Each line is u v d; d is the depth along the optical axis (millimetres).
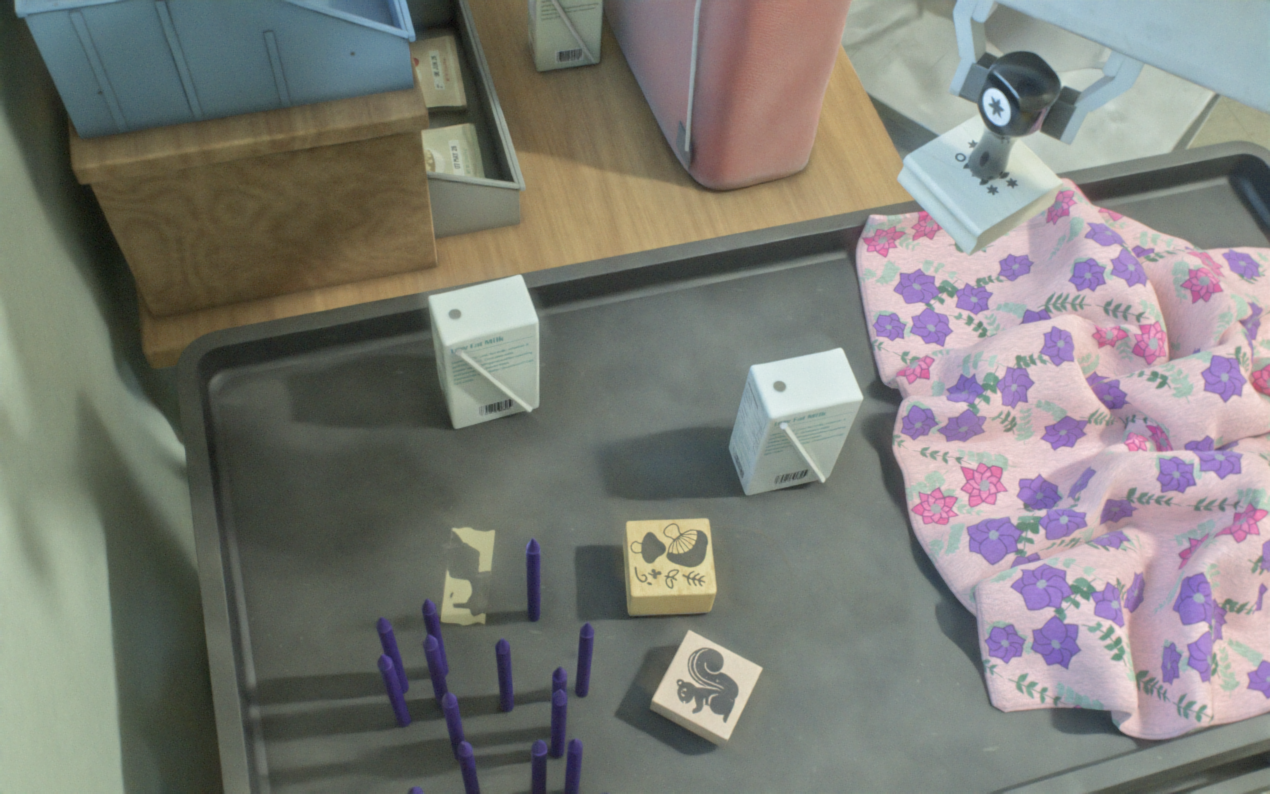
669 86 1050
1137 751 744
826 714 744
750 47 926
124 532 873
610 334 878
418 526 790
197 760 953
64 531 723
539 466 819
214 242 910
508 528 794
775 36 922
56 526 709
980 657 769
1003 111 499
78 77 770
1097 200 972
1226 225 972
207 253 918
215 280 946
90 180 812
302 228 924
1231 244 962
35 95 886
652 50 1071
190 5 749
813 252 922
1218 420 812
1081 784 701
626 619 767
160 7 743
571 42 1113
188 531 1122
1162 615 776
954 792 724
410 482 806
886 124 1272
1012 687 753
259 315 974
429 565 777
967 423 822
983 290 911
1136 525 808
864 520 814
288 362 847
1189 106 1278
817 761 728
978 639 776
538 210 1049
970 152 552
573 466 821
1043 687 754
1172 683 742
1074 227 895
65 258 871
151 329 961
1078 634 740
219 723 687
